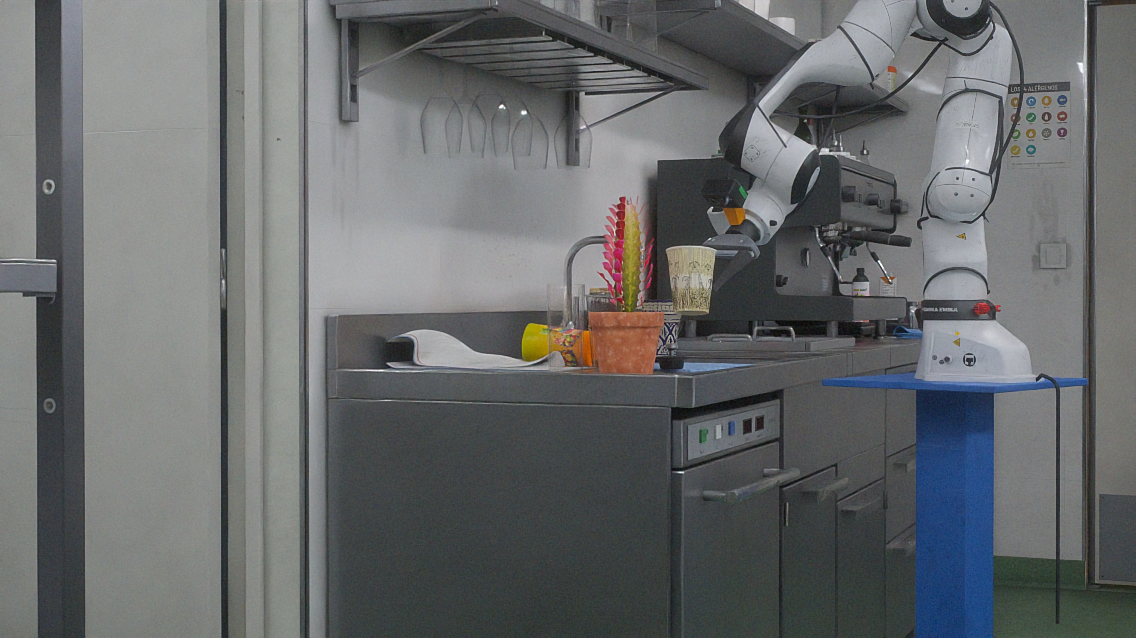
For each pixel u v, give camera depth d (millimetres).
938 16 2801
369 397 2706
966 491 2841
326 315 2744
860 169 4237
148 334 2734
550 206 3638
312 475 2705
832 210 4010
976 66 2846
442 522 2656
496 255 3373
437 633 2662
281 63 2692
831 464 3431
